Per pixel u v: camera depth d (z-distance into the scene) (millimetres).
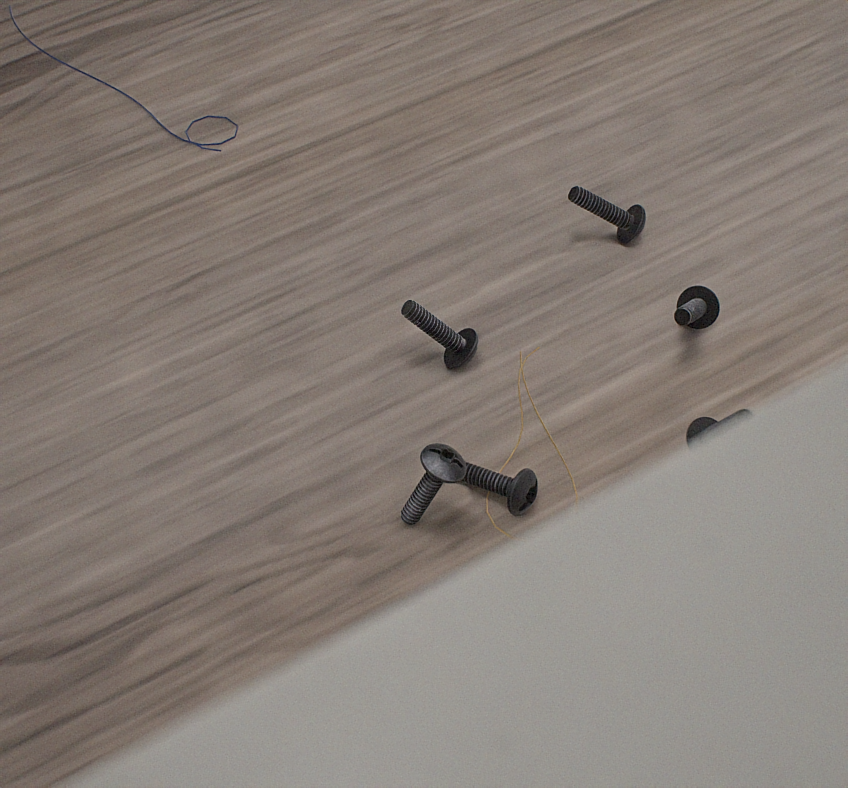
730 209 566
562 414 505
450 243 551
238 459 491
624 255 550
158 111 590
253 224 555
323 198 564
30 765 425
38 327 522
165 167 571
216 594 460
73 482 483
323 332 524
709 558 89
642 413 506
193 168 571
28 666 444
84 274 537
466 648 85
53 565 465
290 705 83
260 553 469
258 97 596
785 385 515
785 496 92
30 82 598
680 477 93
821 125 595
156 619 454
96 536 471
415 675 84
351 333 524
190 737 82
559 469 492
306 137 583
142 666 445
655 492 92
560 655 85
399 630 86
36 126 583
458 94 601
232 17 626
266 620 455
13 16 623
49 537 471
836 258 552
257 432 497
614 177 574
